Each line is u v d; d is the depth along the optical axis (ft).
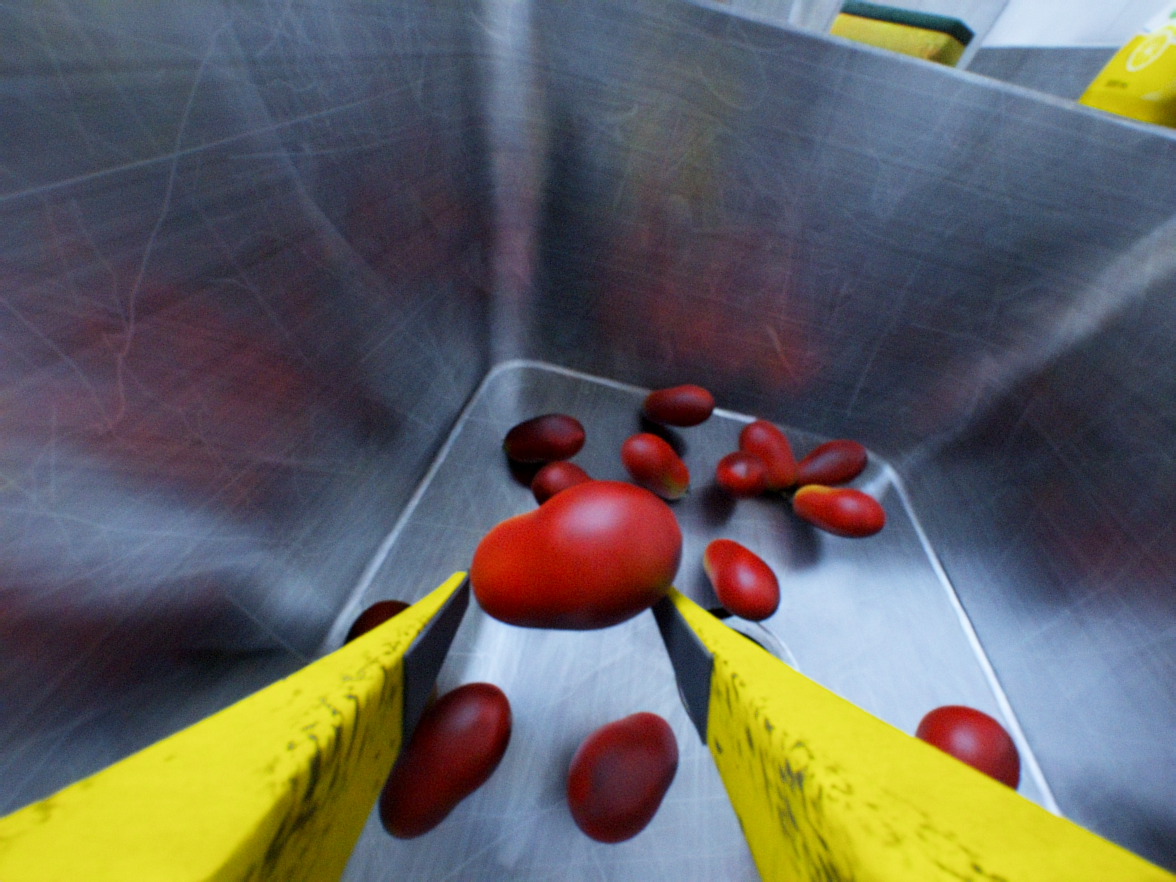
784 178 0.900
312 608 0.667
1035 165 0.812
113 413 0.337
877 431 1.338
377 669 0.215
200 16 0.334
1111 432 0.830
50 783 0.354
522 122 0.896
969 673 0.911
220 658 0.505
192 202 0.359
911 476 1.280
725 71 0.794
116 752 0.404
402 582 0.813
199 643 0.470
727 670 0.235
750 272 1.055
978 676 0.910
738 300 1.114
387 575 0.817
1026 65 1.615
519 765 0.654
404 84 0.598
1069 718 0.770
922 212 0.900
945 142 0.812
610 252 1.082
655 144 0.897
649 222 1.013
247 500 0.491
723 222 0.984
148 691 0.422
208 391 0.413
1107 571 0.777
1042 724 0.806
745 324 1.160
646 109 0.857
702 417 1.164
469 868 0.567
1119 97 0.914
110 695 0.386
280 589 0.582
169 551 0.411
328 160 0.494
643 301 1.164
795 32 0.742
